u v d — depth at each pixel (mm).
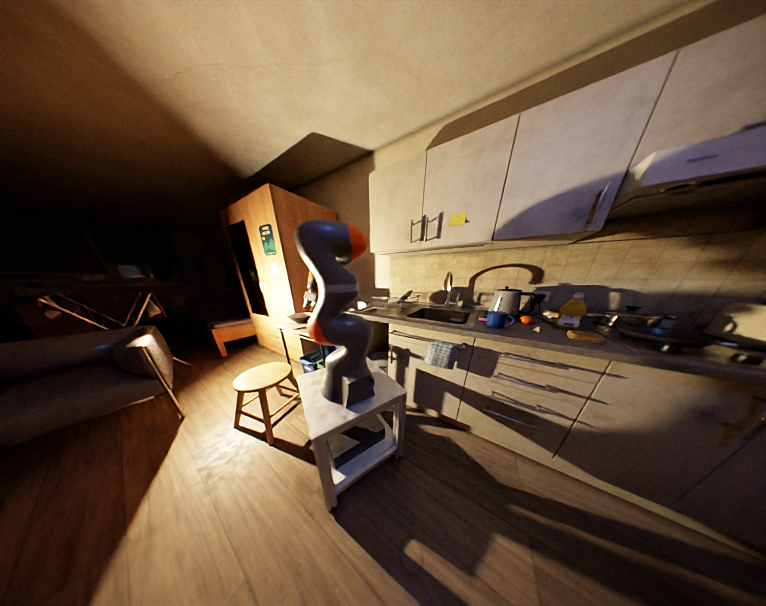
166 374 995
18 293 2158
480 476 754
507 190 725
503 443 883
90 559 529
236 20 617
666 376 484
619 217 735
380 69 761
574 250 870
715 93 455
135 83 820
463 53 705
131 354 878
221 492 694
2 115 986
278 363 1094
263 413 876
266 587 482
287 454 844
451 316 1173
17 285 2297
